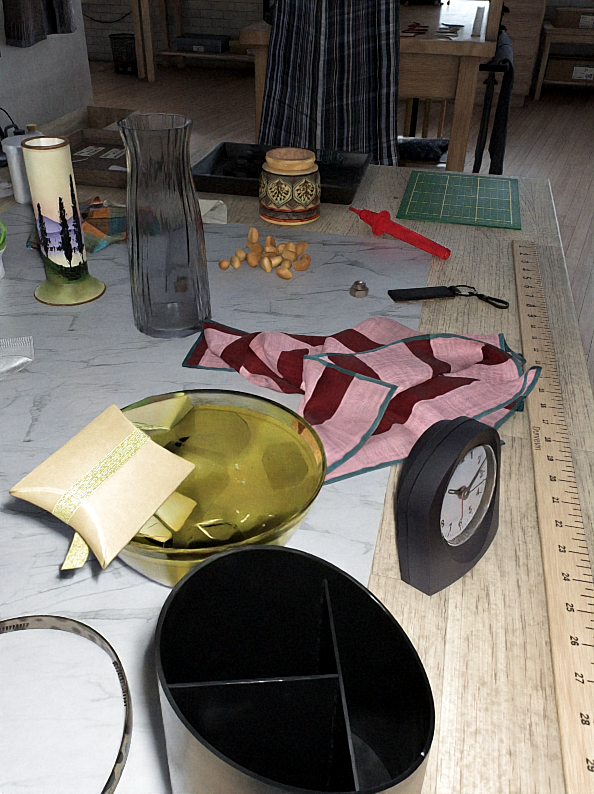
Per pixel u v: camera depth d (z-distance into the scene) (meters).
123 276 0.856
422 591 0.462
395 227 0.954
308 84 1.701
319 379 0.621
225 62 6.541
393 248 0.946
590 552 0.495
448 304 0.813
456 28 2.391
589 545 0.501
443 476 0.426
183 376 0.673
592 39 5.364
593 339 2.418
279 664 0.361
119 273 0.863
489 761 0.371
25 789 0.354
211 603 0.312
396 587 0.466
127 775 0.360
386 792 0.244
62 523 0.507
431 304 0.812
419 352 0.672
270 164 0.989
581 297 2.689
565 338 0.751
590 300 2.669
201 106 5.269
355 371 0.632
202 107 5.242
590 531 0.512
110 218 0.978
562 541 0.495
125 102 5.326
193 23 6.427
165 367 0.686
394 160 1.829
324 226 1.012
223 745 0.304
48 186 0.732
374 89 1.719
